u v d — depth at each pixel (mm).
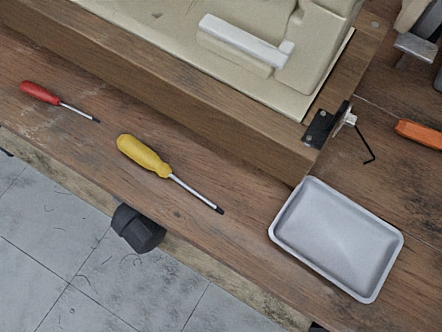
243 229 559
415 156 611
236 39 448
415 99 651
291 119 505
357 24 566
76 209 1376
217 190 580
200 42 529
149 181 582
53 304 1257
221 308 1269
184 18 558
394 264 548
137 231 1068
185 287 1290
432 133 598
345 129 625
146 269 1307
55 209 1374
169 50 537
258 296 1125
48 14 555
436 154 614
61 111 621
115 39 543
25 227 1347
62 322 1238
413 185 593
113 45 539
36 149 1274
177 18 558
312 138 490
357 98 648
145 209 566
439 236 565
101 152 597
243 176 590
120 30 549
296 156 496
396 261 549
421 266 548
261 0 401
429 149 617
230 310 1267
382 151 613
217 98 512
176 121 621
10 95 629
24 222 1353
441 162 609
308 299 526
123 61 542
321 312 521
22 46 666
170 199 573
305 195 577
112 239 1341
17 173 1419
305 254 544
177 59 533
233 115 504
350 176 595
